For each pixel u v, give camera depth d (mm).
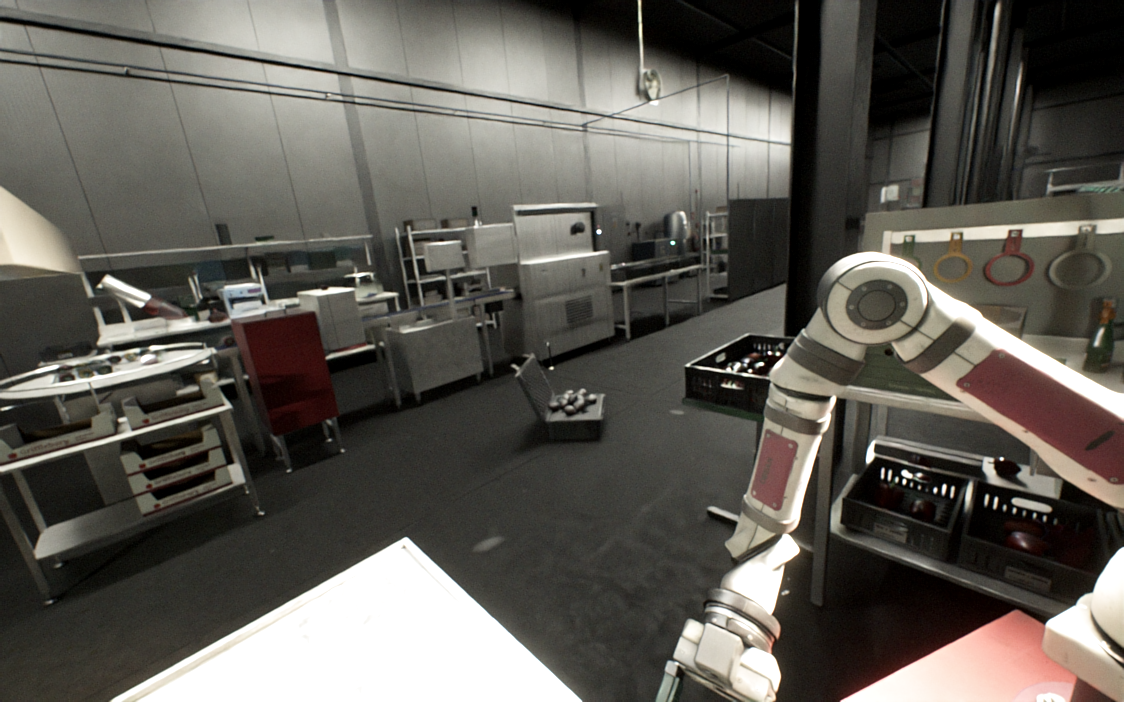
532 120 8297
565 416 3289
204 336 5403
